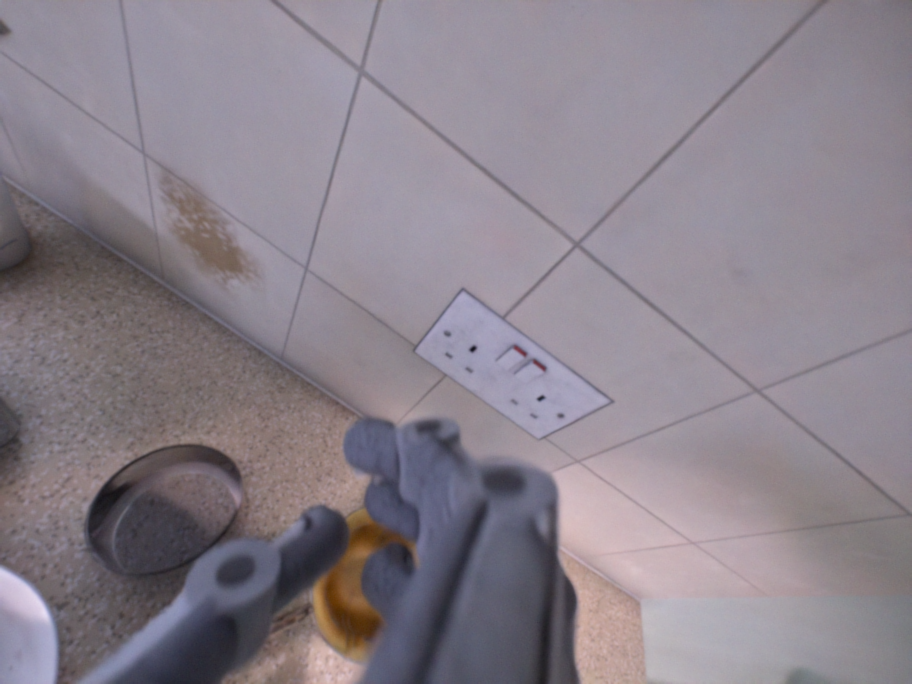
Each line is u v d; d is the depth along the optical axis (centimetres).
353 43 16.8
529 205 18.7
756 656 44.6
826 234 15.1
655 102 14.4
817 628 35.8
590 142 16.0
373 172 20.6
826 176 14.0
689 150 14.9
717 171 15.1
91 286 32.6
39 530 22.7
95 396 28.1
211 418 31.4
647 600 45.4
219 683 6.3
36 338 28.3
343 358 33.7
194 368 33.1
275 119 20.6
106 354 30.1
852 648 35.9
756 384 20.6
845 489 23.0
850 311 16.6
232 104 21.0
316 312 30.7
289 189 23.4
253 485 30.1
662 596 41.7
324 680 25.4
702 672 54.7
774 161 14.2
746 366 20.1
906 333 16.4
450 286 23.8
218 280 32.7
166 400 30.4
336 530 9.2
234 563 7.4
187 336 34.4
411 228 22.1
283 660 25.0
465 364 28.0
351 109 18.8
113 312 32.3
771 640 40.7
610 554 39.6
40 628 17.7
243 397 33.8
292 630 26.1
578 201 17.7
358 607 26.0
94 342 30.2
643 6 12.8
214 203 26.7
